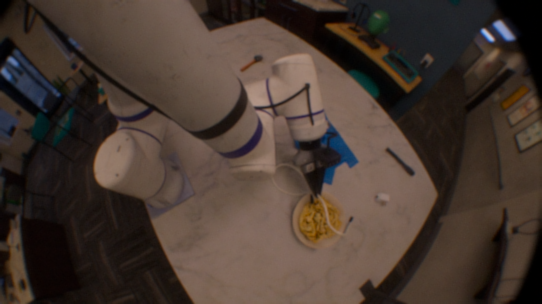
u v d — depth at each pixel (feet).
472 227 1.712
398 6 1.761
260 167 0.976
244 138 0.747
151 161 1.314
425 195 1.806
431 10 1.048
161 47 0.291
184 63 0.359
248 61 2.741
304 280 1.554
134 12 0.187
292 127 1.203
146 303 3.106
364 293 1.390
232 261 1.652
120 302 2.990
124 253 3.605
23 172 4.578
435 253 2.658
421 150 4.630
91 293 2.901
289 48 2.919
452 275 1.469
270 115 1.152
